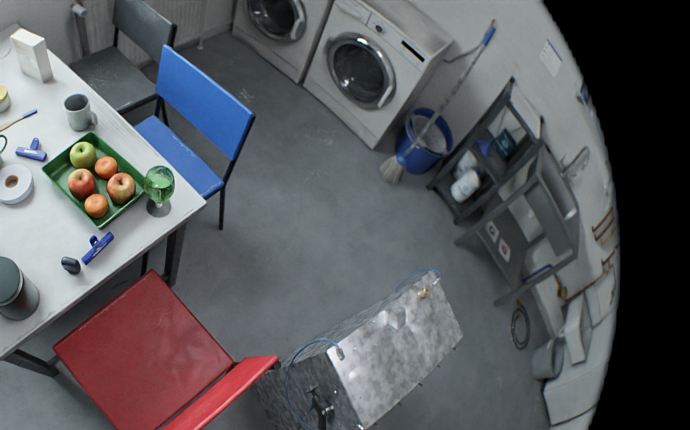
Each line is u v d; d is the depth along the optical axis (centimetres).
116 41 169.4
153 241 104.1
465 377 159.8
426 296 88.8
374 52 155.3
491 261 185.1
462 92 165.1
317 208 193.4
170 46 125.0
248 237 186.9
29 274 100.4
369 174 202.6
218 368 120.9
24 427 154.5
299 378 108.1
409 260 184.2
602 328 83.0
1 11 132.1
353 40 161.3
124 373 120.0
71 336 123.8
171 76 129.6
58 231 104.7
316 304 175.6
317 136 210.5
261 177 199.0
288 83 225.6
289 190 196.7
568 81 67.7
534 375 153.1
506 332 167.7
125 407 116.3
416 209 195.7
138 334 124.5
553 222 107.8
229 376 101.8
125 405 116.5
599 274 91.7
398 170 189.3
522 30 86.8
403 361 84.6
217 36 240.7
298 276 180.4
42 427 154.9
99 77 163.2
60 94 122.4
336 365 84.8
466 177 172.1
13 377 162.2
